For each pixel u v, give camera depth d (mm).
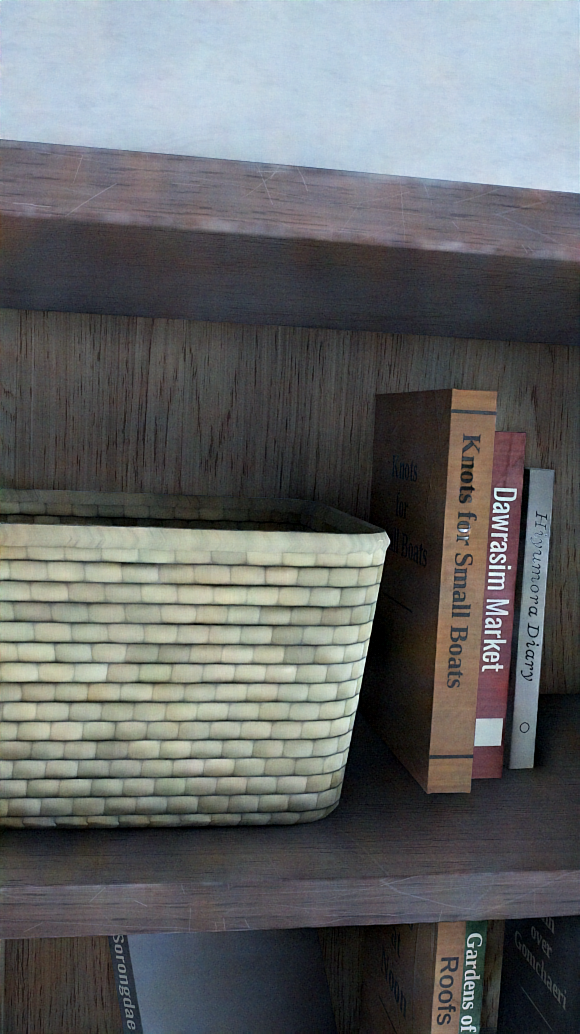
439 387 696
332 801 473
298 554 438
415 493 555
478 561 510
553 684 733
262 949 638
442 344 694
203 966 608
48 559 421
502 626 538
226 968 618
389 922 422
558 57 719
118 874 410
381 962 633
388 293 486
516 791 528
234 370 671
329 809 472
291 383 678
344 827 470
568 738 625
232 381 672
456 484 504
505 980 699
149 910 403
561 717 672
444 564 507
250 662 444
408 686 556
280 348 675
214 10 675
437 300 503
